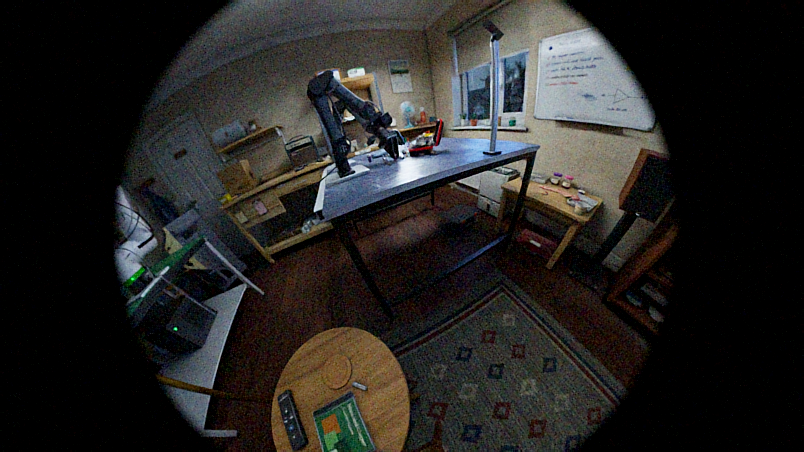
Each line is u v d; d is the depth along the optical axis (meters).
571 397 0.352
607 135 0.531
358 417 0.242
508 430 0.358
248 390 0.589
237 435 0.369
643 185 0.325
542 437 0.289
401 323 0.886
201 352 0.590
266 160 1.516
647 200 0.324
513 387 0.485
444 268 1.161
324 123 0.532
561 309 0.677
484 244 1.266
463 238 1.384
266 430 0.429
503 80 1.100
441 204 1.978
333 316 0.997
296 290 1.248
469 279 1.033
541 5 0.407
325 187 0.607
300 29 0.908
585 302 0.643
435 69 1.569
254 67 0.965
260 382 0.638
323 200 0.468
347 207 0.404
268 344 0.851
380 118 0.640
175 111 0.765
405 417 0.239
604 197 0.674
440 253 1.297
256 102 1.161
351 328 0.438
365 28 1.132
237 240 1.796
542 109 0.832
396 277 1.186
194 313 0.669
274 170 1.614
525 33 0.650
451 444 0.375
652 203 0.306
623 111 0.391
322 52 1.151
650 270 0.327
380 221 1.930
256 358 0.765
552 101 0.739
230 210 1.169
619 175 0.546
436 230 1.562
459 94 1.595
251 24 0.608
